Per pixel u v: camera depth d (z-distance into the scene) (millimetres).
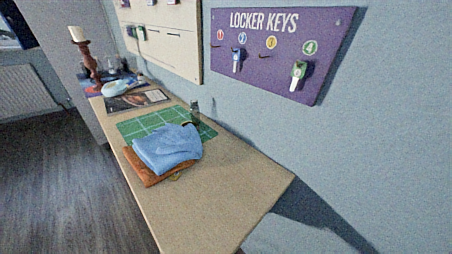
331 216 378
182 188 360
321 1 245
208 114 626
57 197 1211
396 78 217
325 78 265
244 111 466
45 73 1849
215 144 491
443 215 233
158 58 731
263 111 413
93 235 1015
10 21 1165
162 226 293
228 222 304
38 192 1237
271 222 579
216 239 280
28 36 1302
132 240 1003
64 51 1110
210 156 448
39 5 952
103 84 794
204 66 529
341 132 293
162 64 723
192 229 291
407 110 221
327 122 305
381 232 307
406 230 275
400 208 269
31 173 1377
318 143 334
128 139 489
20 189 1250
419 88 205
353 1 220
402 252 292
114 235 1021
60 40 1074
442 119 201
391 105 231
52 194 1229
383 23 207
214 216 312
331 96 284
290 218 492
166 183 369
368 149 272
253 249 789
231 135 534
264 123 425
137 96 730
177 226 294
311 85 284
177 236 281
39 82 1814
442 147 209
